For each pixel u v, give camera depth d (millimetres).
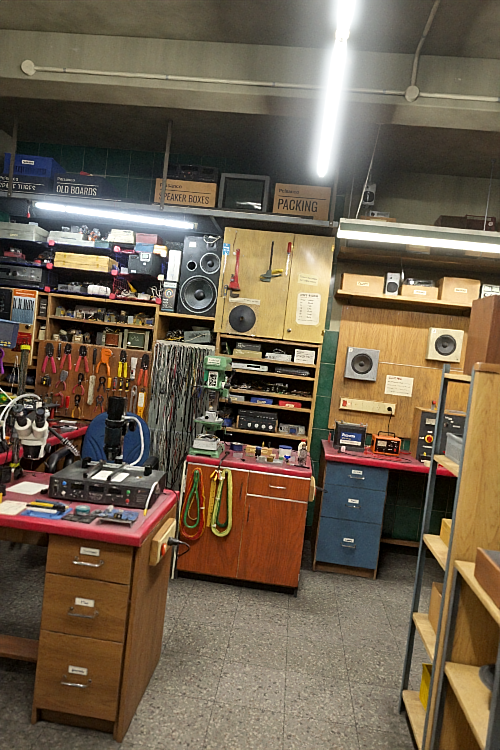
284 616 2955
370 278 3848
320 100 2588
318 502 3810
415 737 1977
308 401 4176
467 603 1781
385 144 3593
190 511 3224
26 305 3980
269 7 2308
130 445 3473
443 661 1773
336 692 2330
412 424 4098
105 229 4289
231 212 3592
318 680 2402
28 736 1881
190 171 3779
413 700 2180
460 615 1785
